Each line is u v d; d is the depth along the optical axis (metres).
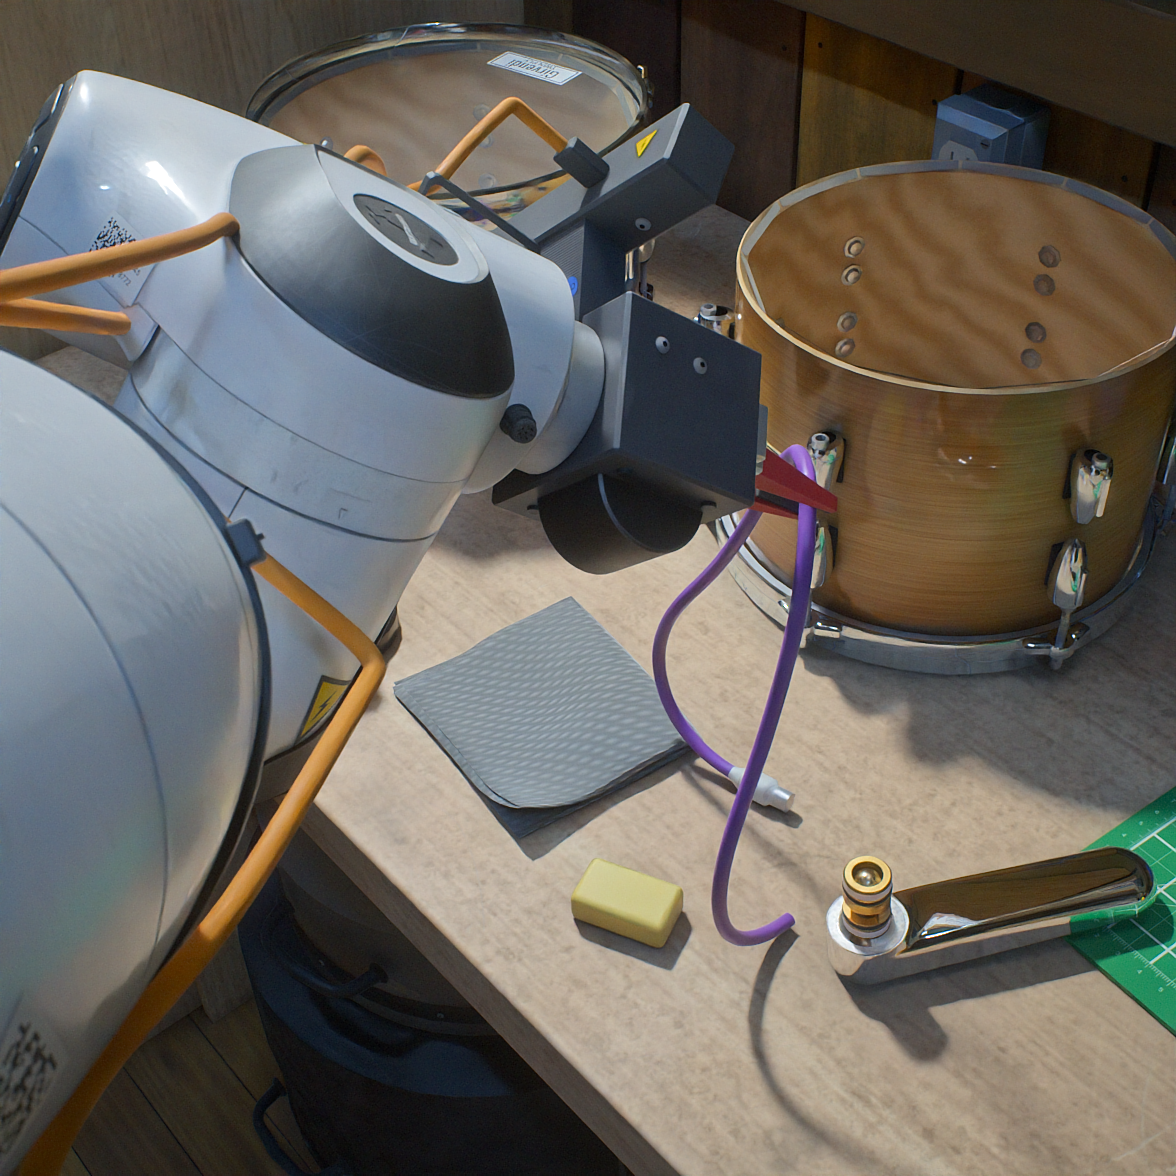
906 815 0.835
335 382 0.395
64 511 0.193
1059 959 0.765
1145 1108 0.705
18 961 0.160
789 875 0.808
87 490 0.201
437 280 0.412
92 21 1.111
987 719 0.885
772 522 0.923
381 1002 1.335
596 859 0.798
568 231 0.598
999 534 0.853
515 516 1.035
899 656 0.908
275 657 0.429
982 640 0.896
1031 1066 0.722
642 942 0.777
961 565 0.867
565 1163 1.409
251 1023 1.708
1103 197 0.940
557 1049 0.739
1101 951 0.763
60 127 0.443
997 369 1.057
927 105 1.135
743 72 1.263
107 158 0.440
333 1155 1.496
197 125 0.465
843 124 1.205
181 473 0.245
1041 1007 0.745
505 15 1.346
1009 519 0.846
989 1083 0.716
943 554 0.864
